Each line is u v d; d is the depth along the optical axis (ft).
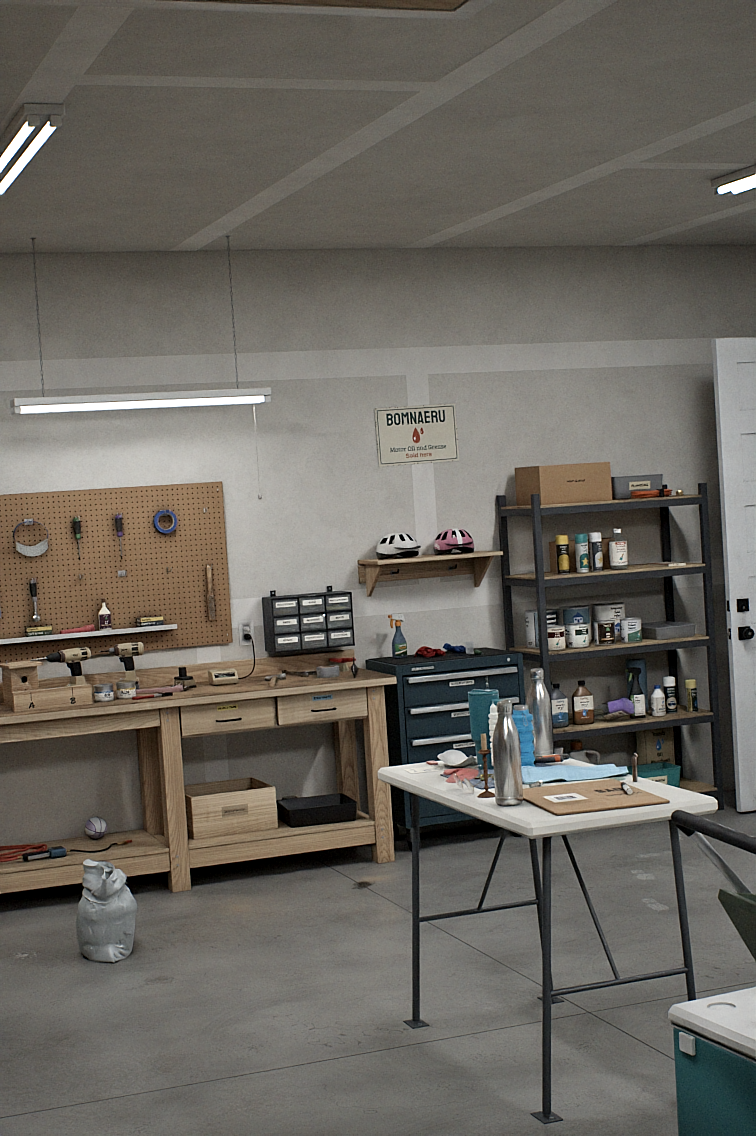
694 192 25.394
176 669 28.108
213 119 18.495
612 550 29.595
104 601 27.556
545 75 17.417
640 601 31.165
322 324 28.988
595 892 24.723
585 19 15.354
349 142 20.185
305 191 23.300
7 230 24.932
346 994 20.477
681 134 20.918
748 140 21.562
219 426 28.412
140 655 28.036
